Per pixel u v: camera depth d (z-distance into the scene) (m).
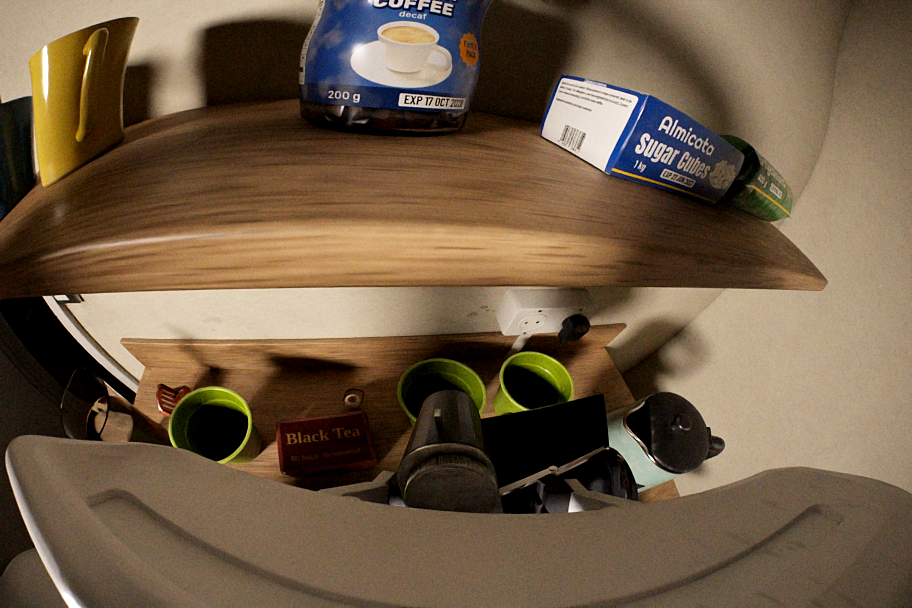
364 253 0.061
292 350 0.432
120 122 0.084
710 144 0.117
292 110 0.139
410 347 0.482
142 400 0.354
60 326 0.807
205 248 0.050
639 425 0.396
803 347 0.371
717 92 0.199
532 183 0.092
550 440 0.159
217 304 0.339
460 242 0.063
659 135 0.111
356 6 0.064
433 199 0.069
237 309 0.354
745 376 0.517
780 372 0.424
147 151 0.080
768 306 0.469
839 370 0.259
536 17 0.152
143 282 0.052
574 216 0.078
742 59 0.147
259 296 0.344
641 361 0.855
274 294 0.347
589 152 0.136
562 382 0.447
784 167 0.288
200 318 0.352
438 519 0.053
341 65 0.081
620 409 0.344
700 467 0.584
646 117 0.103
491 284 0.076
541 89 0.208
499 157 0.109
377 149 0.093
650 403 0.300
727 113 0.221
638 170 0.127
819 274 0.178
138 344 0.348
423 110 0.100
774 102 0.187
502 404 0.444
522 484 0.096
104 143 0.077
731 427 0.526
